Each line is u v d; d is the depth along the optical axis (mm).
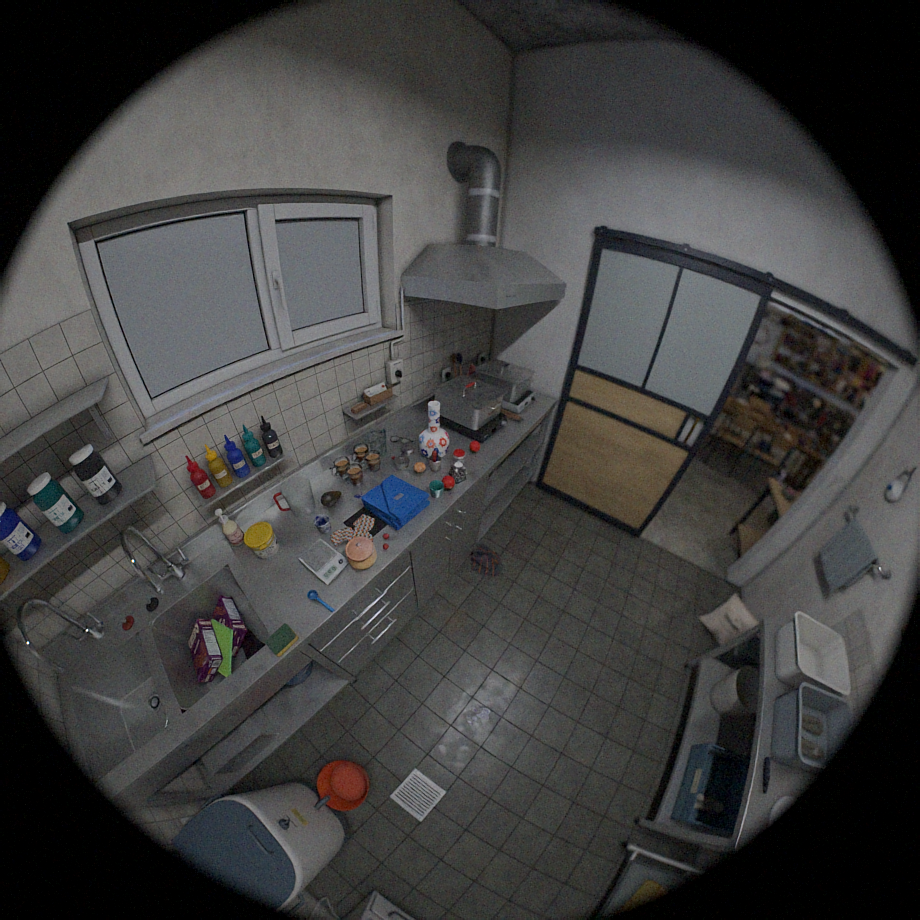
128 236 437
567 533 2236
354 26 375
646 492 1961
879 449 674
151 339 650
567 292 1671
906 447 476
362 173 830
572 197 1300
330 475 1378
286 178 646
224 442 920
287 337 1050
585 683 1337
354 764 899
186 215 535
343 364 1243
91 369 449
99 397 391
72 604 487
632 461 1931
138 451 650
